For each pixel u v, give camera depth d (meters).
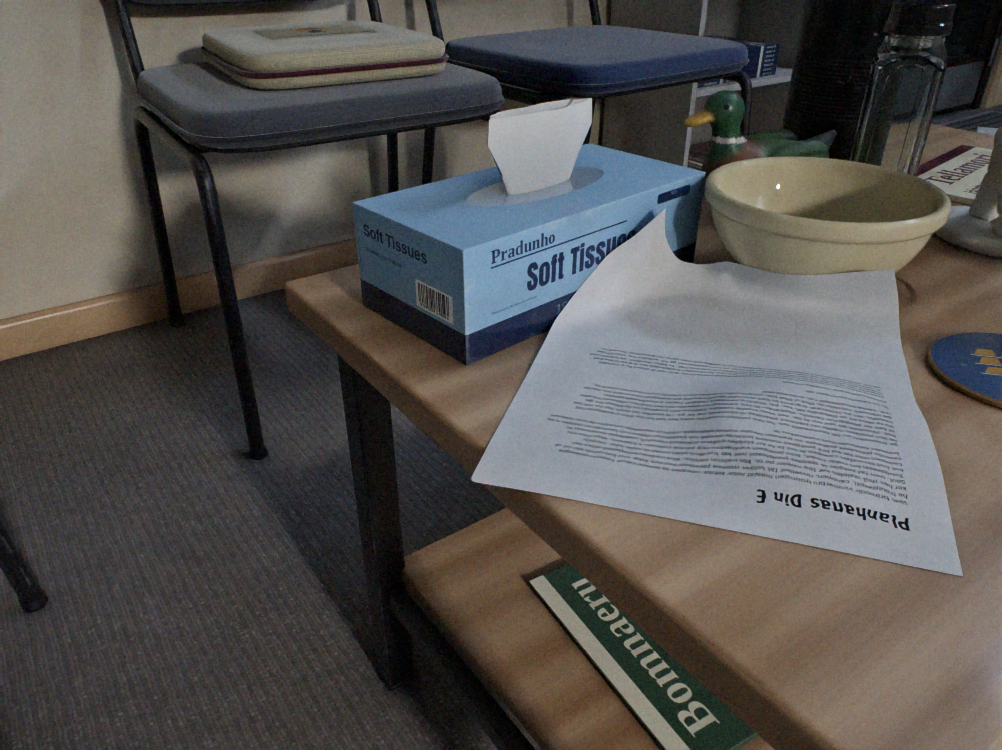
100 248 1.394
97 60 1.270
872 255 0.478
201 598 0.880
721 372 0.450
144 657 0.810
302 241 1.622
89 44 1.255
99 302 1.420
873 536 0.330
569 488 0.362
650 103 1.807
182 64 1.216
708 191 0.531
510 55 1.308
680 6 1.655
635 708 0.574
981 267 0.592
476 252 0.432
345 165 1.608
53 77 1.244
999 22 2.971
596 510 0.349
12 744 0.725
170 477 1.073
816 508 0.342
